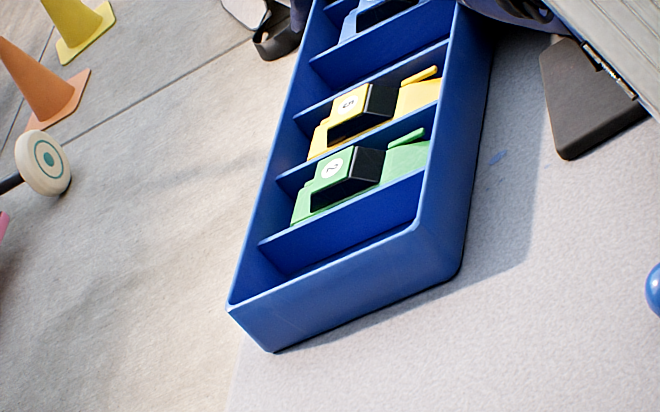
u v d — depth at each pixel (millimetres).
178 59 3124
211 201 2650
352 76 865
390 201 737
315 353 725
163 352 2420
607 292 631
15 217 3092
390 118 782
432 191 703
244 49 2971
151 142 2944
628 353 600
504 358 643
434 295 700
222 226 2570
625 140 691
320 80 868
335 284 710
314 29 882
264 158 2638
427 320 691
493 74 793
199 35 3141
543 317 645
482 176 739
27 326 2751
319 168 769
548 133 730
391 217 743
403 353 685
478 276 690
